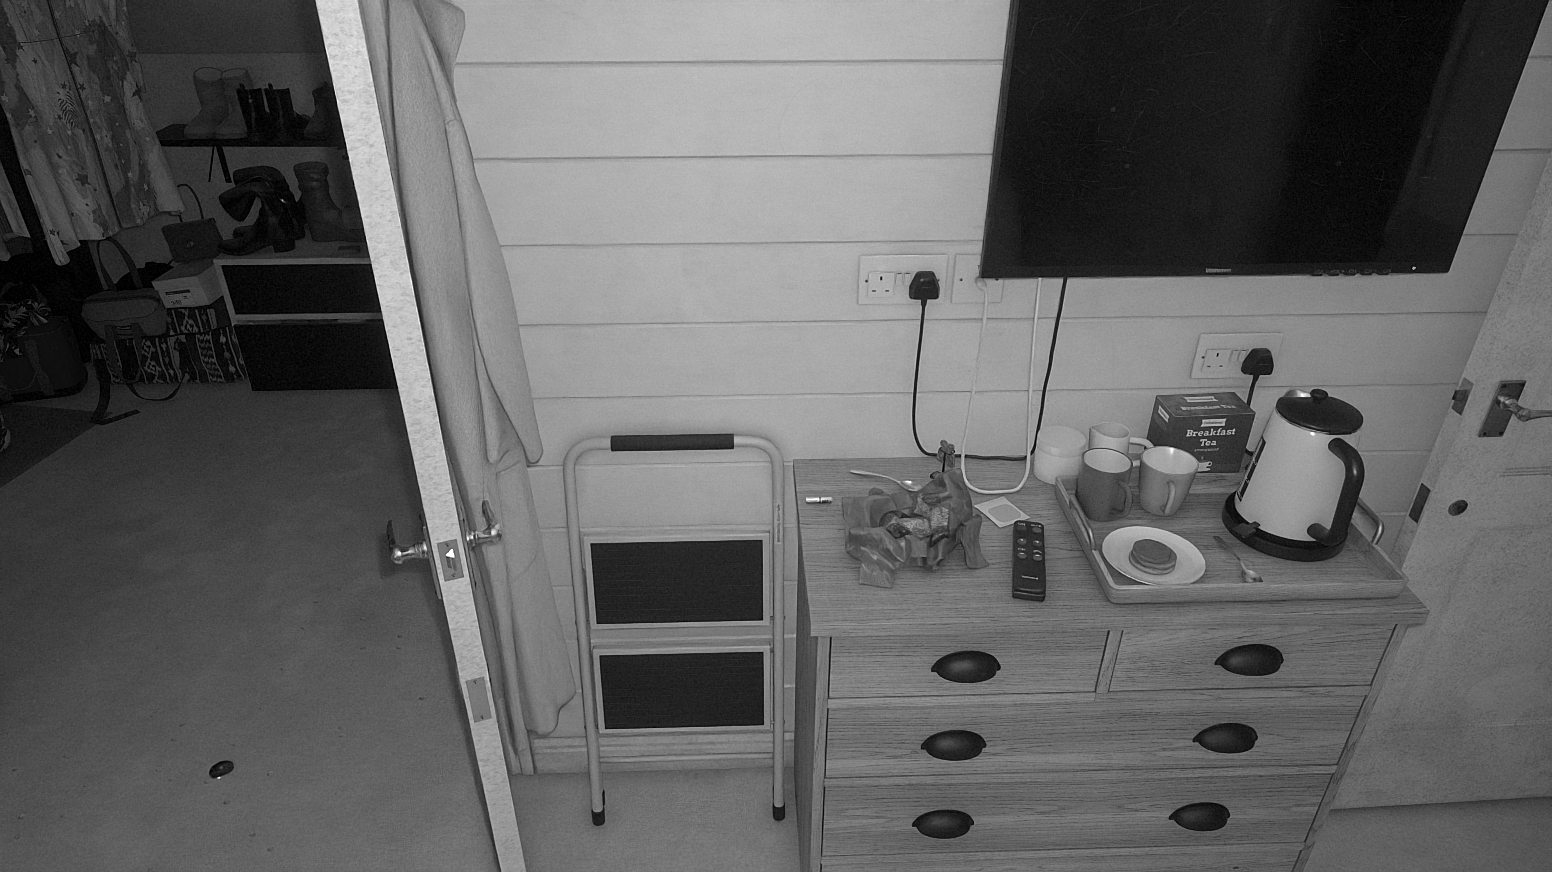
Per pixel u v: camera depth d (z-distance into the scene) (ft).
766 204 5.218
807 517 5.392
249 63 11.772
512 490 4.881
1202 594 4.738
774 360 5.683
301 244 12.047
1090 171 4.719
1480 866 6.612
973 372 5.765
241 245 11.676
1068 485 5.538
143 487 10.526
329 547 9.624
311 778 7.236
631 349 5.618
